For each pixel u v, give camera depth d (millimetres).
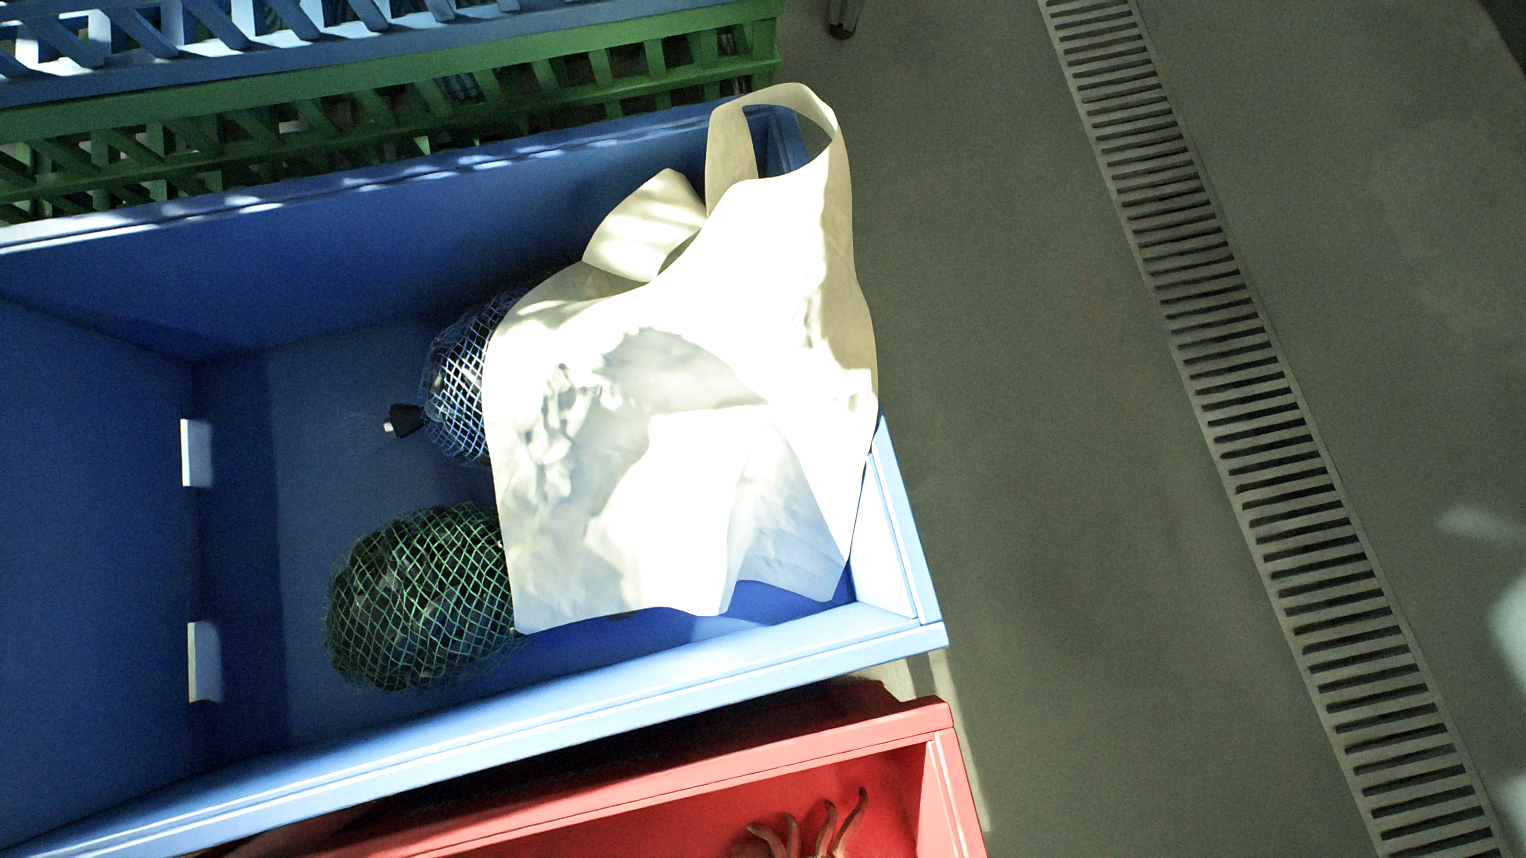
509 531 491
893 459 382
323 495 558
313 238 452
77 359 483
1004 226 865
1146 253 860
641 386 463
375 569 491
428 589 471
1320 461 798
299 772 370
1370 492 789
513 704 424
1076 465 791
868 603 487
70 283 443
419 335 593
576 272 511
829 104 904
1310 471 817
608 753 494
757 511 506
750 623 539
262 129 430
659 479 503
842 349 385
